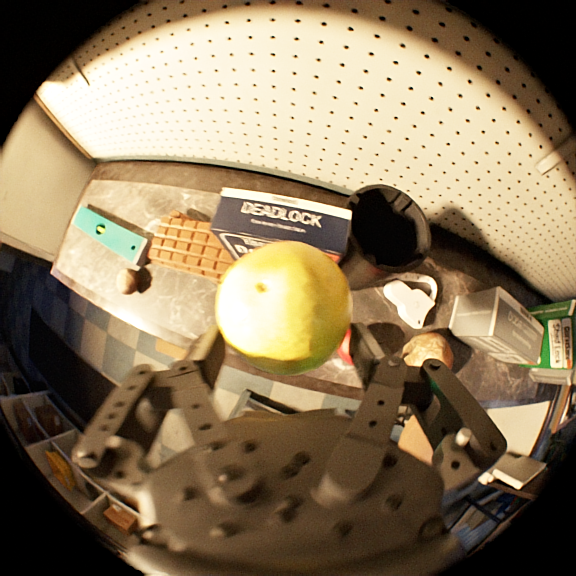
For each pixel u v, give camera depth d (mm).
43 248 333
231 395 1158
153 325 339
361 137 245
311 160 324
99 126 252
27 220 240
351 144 264
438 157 221
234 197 174
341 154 291
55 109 135
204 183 385
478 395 334
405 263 222
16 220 195
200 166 391
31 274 1180
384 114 194
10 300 1090
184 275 353
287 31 110
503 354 285
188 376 77
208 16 81
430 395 79
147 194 376
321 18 88
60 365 1076
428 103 151
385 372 80
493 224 280
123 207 370
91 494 493
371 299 358
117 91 172
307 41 121
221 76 180
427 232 204
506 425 563
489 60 51
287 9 80
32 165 185
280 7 77
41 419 645
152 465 1021
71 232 357
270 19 94
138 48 101
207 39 117
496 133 131
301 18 91
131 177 385
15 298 1108
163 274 351
